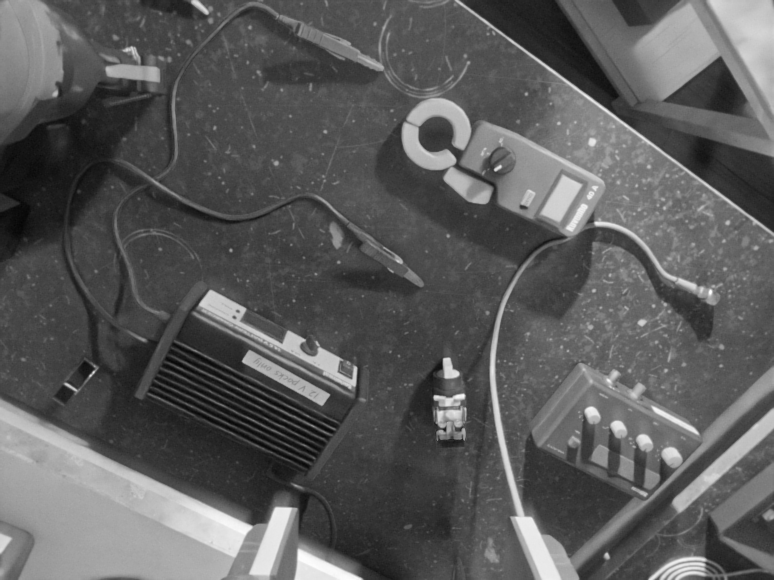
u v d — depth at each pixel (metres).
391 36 0.506
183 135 0.544
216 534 0.320
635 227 0.570
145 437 0.684
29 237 0.588
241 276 0.600
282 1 0.497
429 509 0.718
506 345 0.625
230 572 0.152
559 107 0.527
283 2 0.498
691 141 1.259
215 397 0.579
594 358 0.629
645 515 0.799
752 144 0.750
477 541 0.738
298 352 0.585
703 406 0.650
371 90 0.525
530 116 0.530
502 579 0.763
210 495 0.739
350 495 0.712
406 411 0.662
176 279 0.603
